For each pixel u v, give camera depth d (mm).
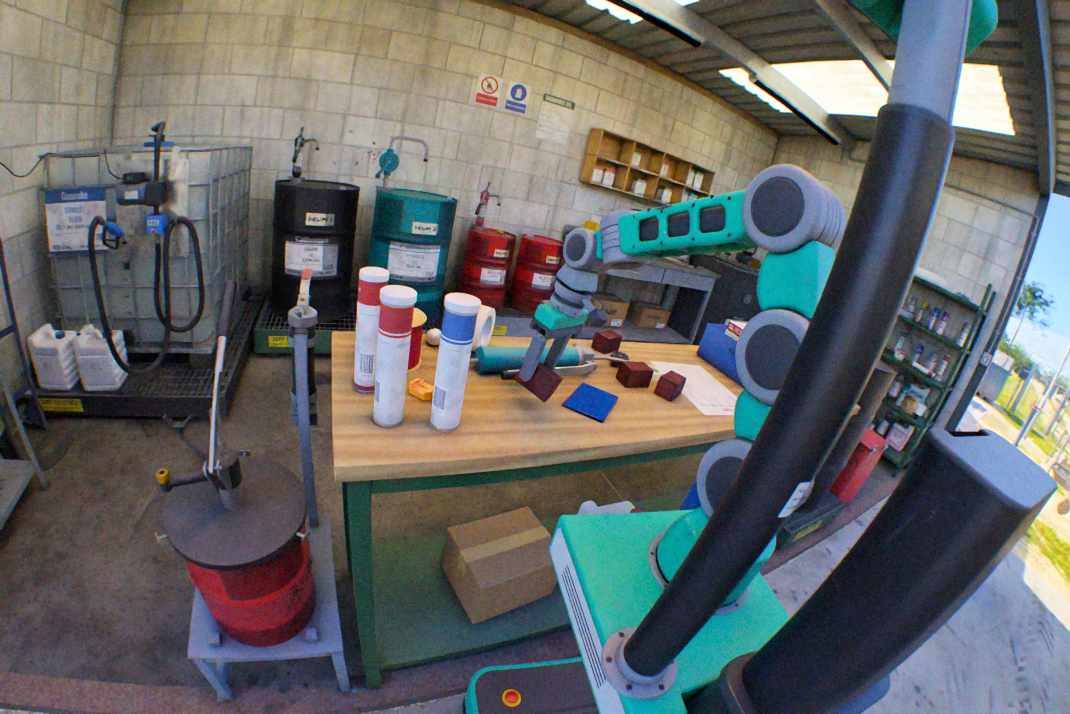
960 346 2439
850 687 220
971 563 162
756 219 413
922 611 184
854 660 218
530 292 3436
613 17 2580
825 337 224
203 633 752
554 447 772
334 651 845
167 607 977
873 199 188
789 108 2860
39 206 1307
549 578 1242
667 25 2175
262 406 2050
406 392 826
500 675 935
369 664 926
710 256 4478
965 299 2274
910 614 190
